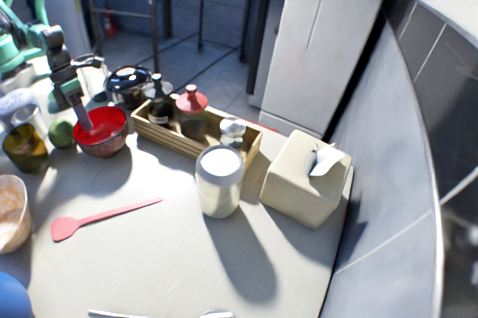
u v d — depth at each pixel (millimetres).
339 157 308
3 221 300
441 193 168
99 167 409
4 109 370
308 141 389
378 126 435
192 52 2242
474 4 165
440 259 134
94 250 316
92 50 2074
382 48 628
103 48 2206
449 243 134
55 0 1481
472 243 110
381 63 584
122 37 2406
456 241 127
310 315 300
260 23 1251
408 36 391
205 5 3447
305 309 305
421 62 296
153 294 294
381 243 243
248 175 441
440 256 136
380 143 388
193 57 2173
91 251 314
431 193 179
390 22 607
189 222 370
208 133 489
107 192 380
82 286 279
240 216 388
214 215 358
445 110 199
